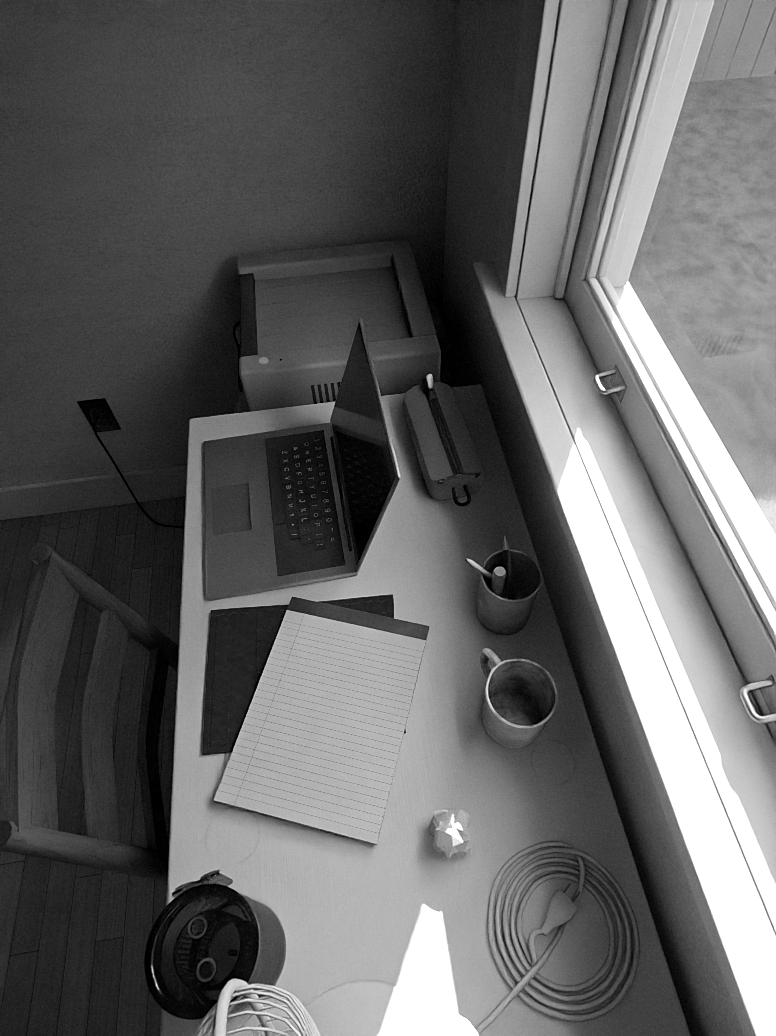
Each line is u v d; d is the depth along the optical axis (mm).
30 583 1825
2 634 1737
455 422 1054
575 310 928
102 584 1820
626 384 797
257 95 1155
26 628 758
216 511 1015
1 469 1801
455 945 695
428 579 953
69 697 1634
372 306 1278
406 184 1325
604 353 849
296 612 910
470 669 872
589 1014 656
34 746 717
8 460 1778
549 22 687
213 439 1117
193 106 1153
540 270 929
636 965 678
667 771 578
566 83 733
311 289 1312
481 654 819
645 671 631
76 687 1649
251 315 1240
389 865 740
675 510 718
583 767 798
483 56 968
